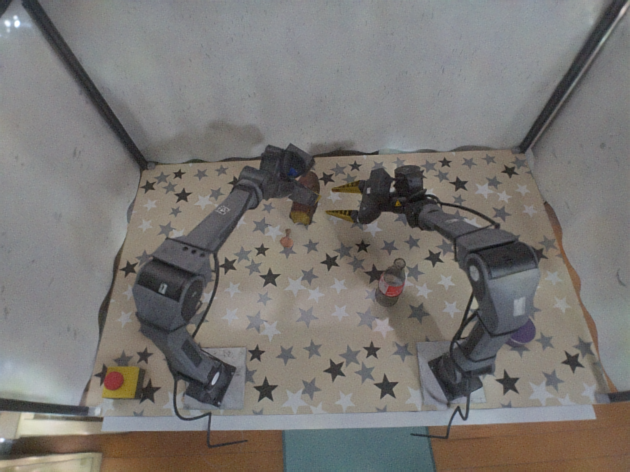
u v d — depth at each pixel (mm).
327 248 1005
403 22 786
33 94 736
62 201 808
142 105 962
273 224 1049
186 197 1107
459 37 816
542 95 954
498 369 838
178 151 1128
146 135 1066
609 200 805
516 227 1008
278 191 767
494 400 808
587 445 1450
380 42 824
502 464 1437
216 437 1532
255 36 810
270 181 702
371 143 1118
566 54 848
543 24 793
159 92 938
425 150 1361
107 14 747
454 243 577
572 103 926
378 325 899
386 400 819
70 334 815
